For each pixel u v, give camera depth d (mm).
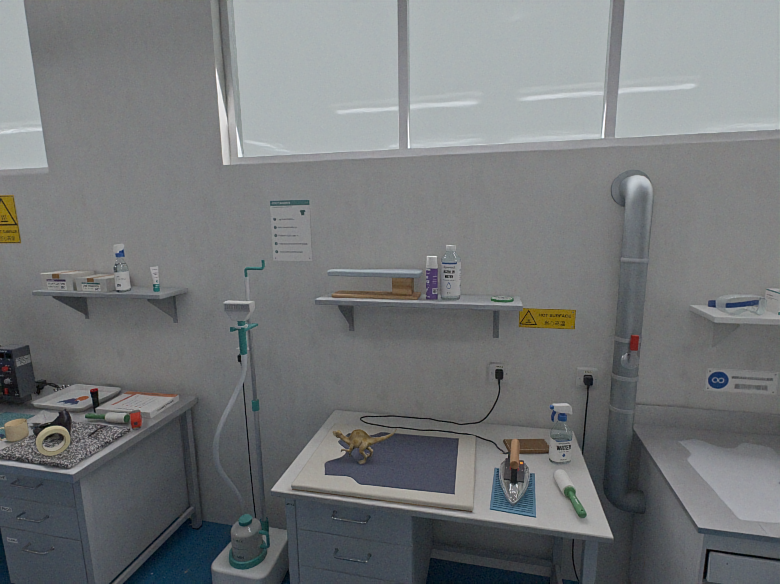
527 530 1423
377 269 2049
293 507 1679
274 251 2237
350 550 1654
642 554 1887
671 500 1609
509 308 1804
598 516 1459
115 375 2620
